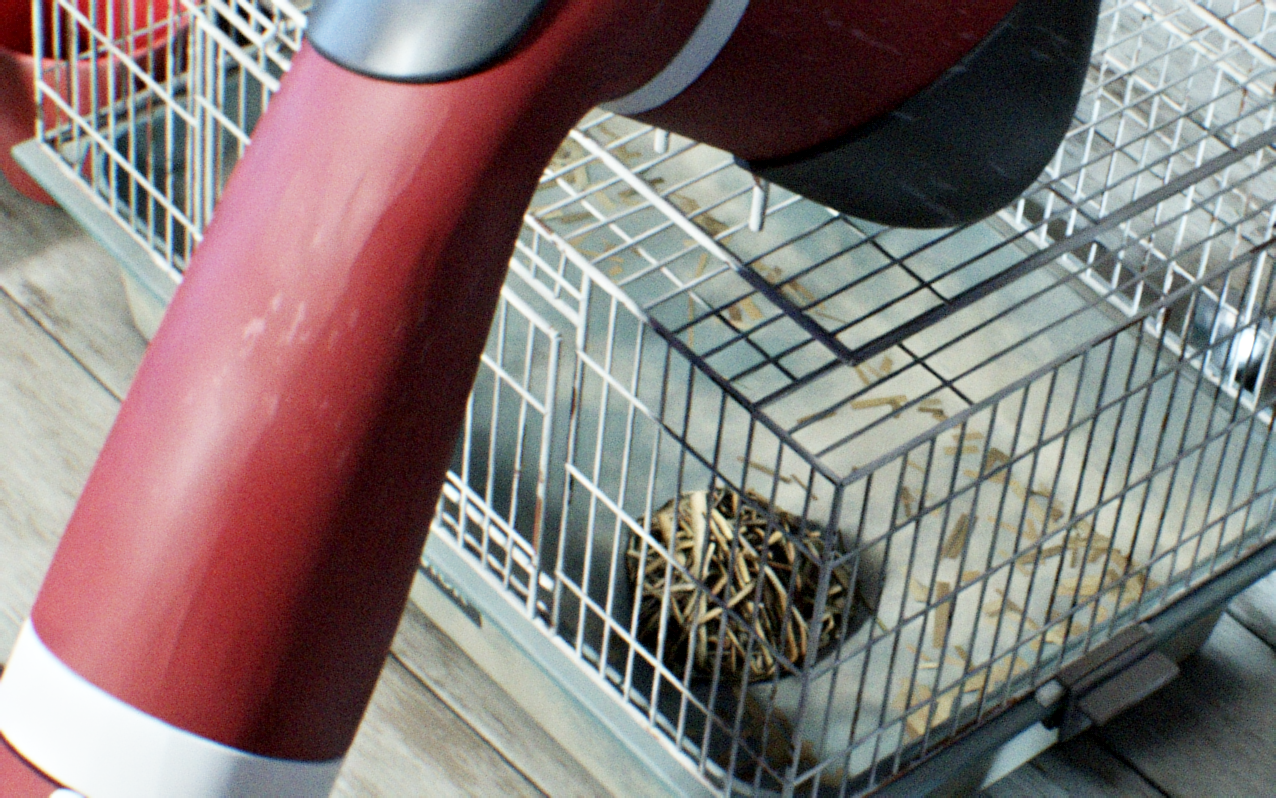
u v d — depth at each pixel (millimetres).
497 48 985
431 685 1395
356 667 1035
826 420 1533
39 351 1498
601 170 1634
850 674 1426
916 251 1201
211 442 1001
